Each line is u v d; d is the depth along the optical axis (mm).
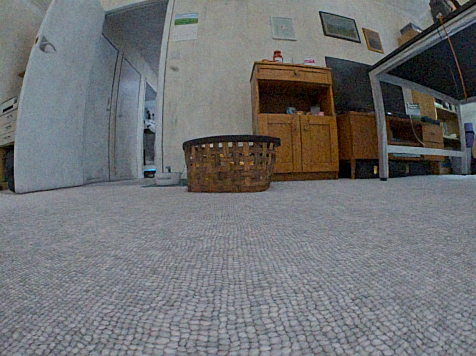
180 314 96
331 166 1292
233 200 549
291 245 204
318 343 70
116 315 86
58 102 1048
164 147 1545
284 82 1268
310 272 142
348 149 1263
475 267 80
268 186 857
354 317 83
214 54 1536
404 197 429
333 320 85
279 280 135
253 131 1503
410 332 58
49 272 111
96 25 1329
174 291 120
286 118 1258
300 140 1270
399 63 779
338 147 1400
